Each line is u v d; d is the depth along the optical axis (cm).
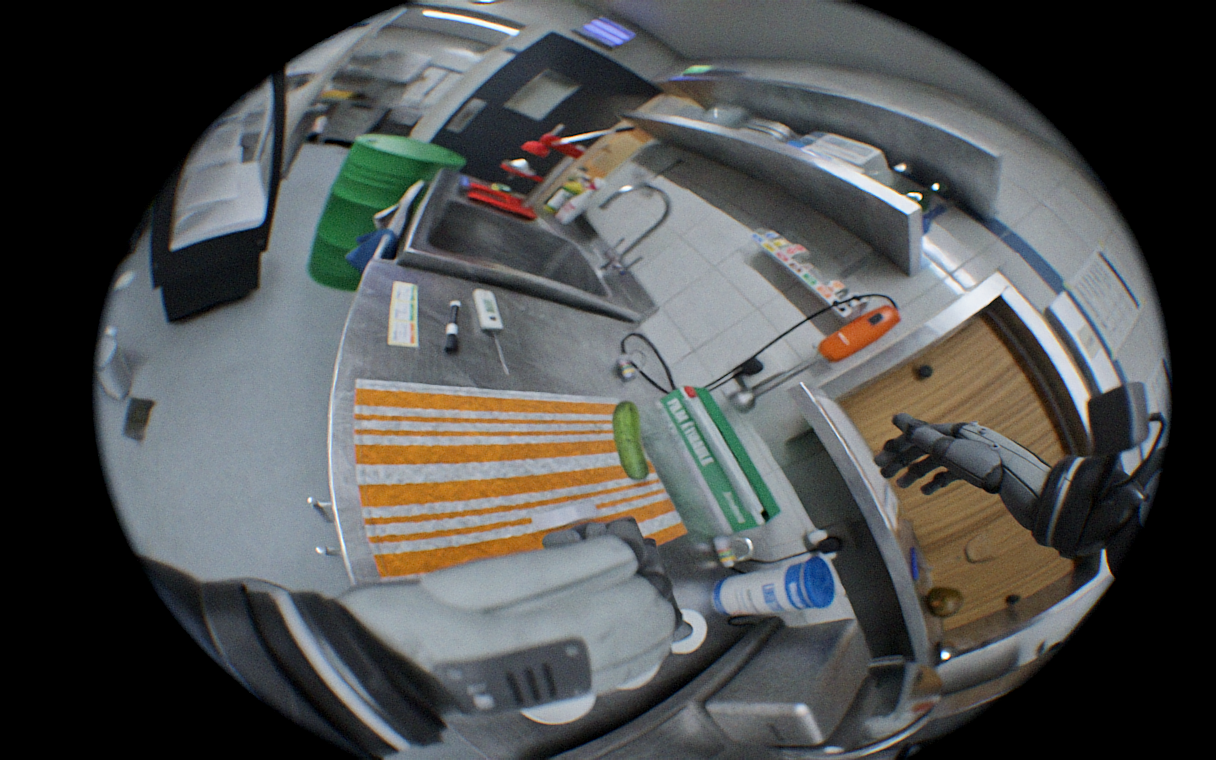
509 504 33.4
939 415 49.5
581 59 80.6
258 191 43.6
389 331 37.0
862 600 43.6
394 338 36.9
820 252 59.9
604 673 5.6
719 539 49.0
